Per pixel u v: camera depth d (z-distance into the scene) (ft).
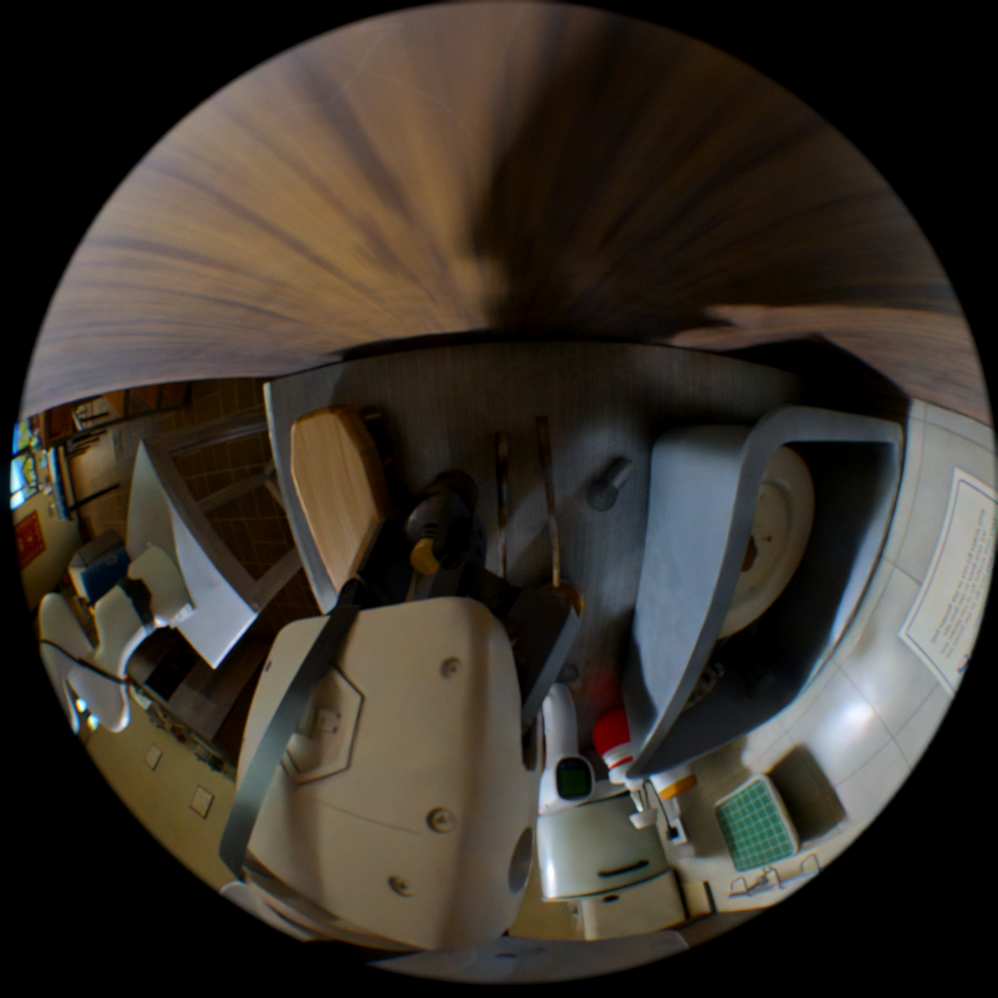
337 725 0.171
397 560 0.489
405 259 0.201
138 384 0.207
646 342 0.643
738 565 0.357
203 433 1.370
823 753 0.381
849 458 0.532
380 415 0.678
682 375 0.672
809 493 0.675
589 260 0.223
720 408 0.700
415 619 0.242
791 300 0.189
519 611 0.296
